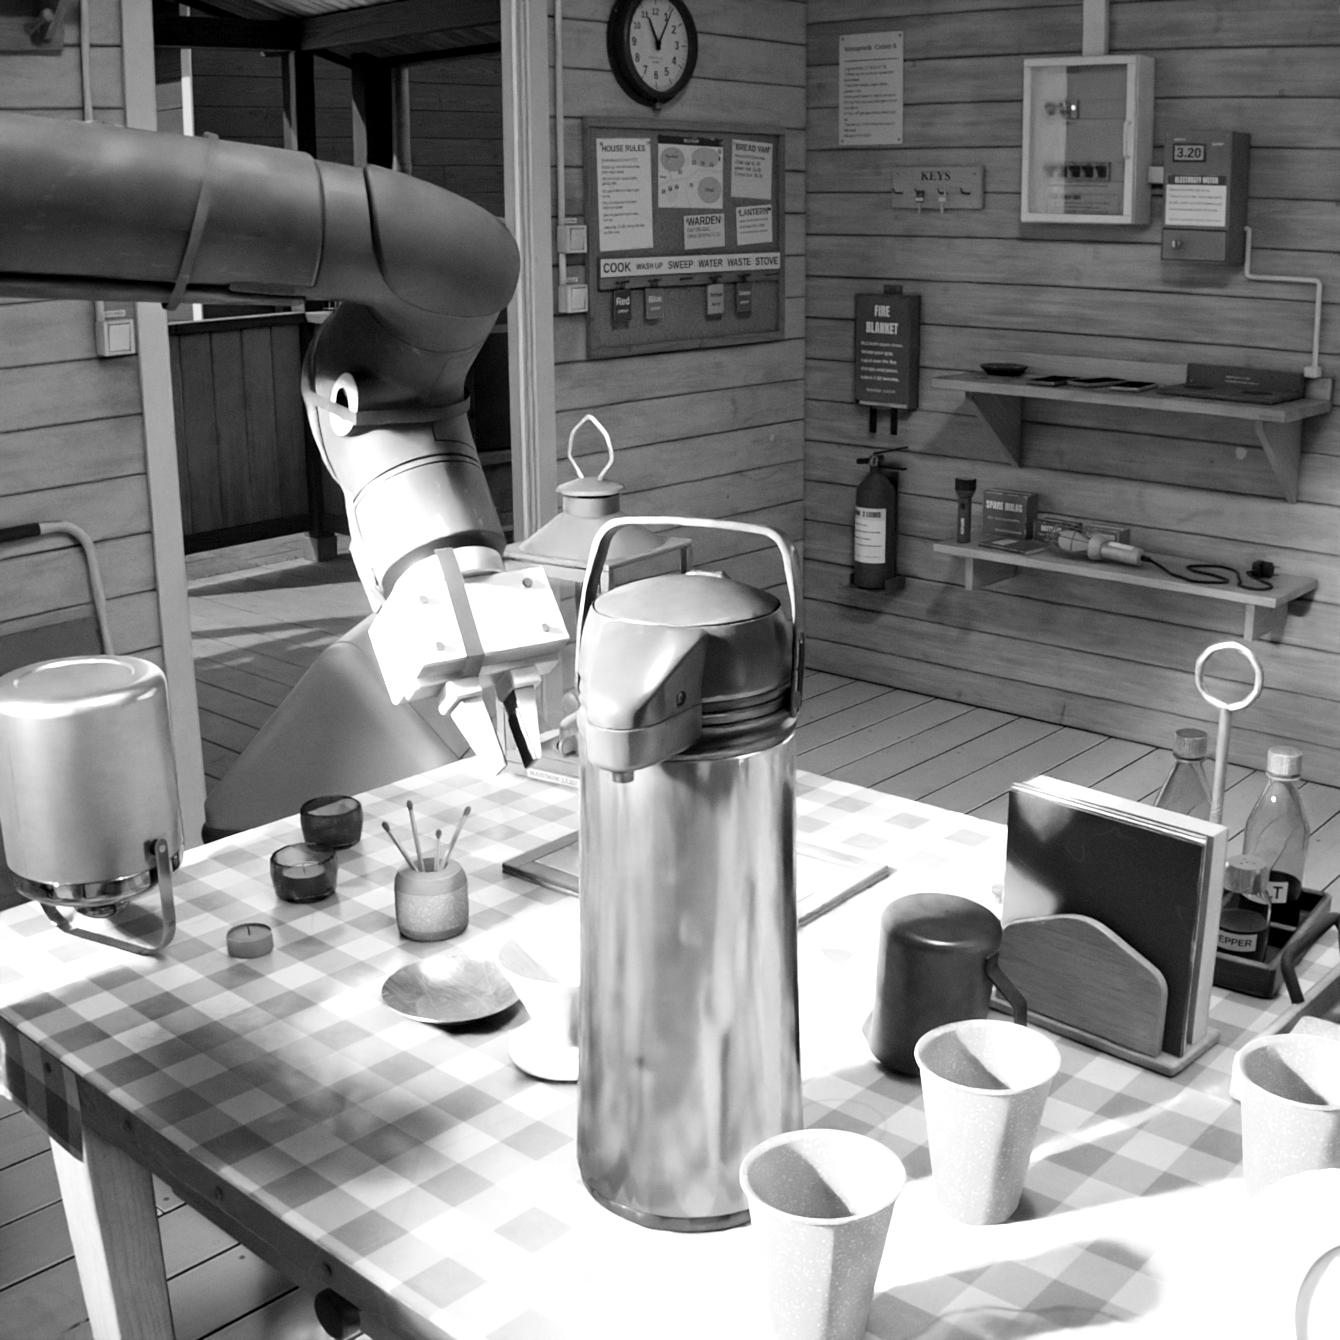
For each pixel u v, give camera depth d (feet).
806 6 14.153
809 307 14.872
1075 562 12.720
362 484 3.118
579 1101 3.182
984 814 12.007
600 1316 2.830
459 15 17.114
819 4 14.057
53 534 9.709
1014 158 13.134
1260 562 12.147
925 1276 2.930
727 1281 2.928
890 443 14.596
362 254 2.737
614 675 2.707
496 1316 2.828
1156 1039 3.613
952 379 12.884
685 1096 2.992
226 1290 6.622
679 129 13.126
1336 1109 2.823
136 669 4.165
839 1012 3.947
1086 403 13.198
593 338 12.824
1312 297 11.717
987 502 13.686
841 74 14.063
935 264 13.873
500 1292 2.896
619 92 12.636
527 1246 3.035
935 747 13.500
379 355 3.012
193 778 10.756
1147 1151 3.313
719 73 13.465
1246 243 11.914
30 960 4.199
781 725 2.916
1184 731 4.366
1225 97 11.830
